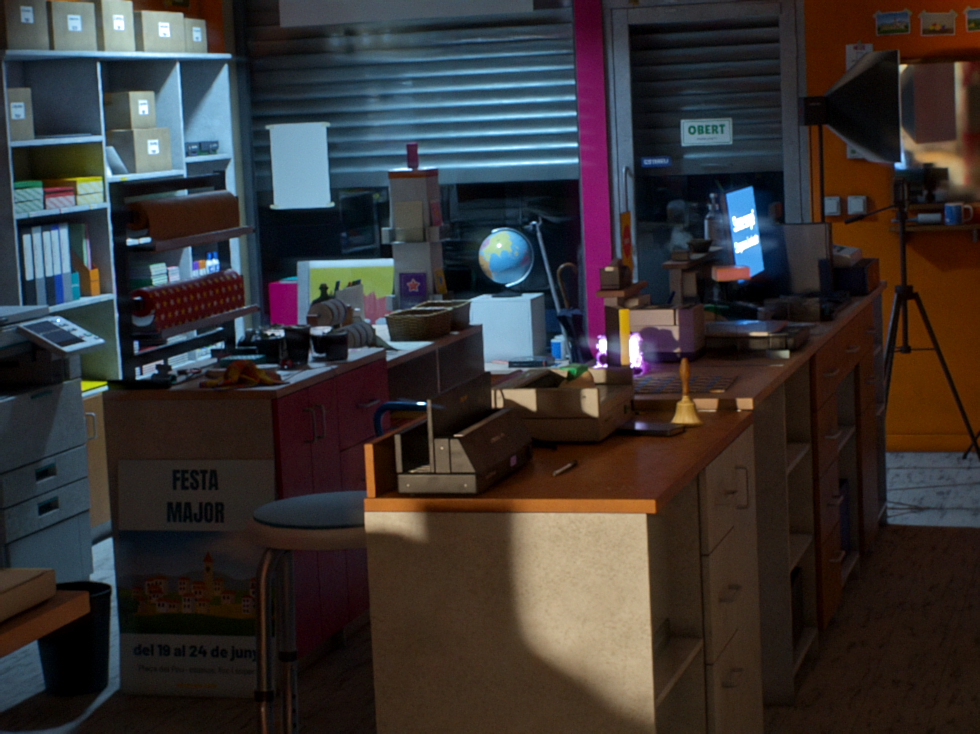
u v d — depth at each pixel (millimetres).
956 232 9957
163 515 6508
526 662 4365
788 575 6034
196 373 6857
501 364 10320
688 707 4828
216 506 6460
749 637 5272
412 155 8799
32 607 3429
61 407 7666
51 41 8662
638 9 10254
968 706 5983
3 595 3314
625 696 4317
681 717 4835
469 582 4376
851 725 5859
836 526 6860
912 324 10066
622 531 4275
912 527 8422
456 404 4515
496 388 5022
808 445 6454
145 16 9452
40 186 8477
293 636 5577
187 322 6771
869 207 10050
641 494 4307
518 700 4380
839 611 7135
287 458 6459
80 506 7795
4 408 7277
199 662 6469
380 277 10245
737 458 5141
